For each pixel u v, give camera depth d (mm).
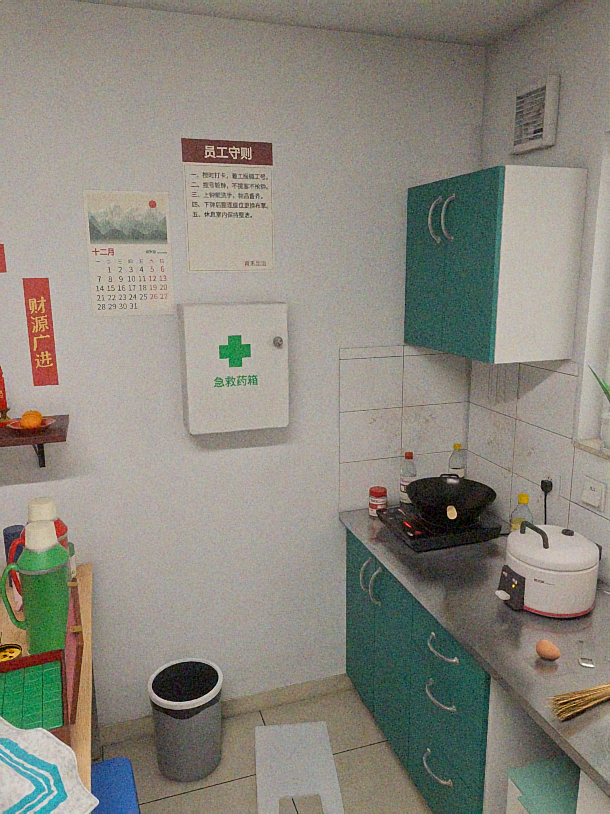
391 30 2100
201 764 2184
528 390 2173
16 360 1996
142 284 2066
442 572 1976
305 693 2585
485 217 1838
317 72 2104
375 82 2171
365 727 2436
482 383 2434
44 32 1840
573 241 1881
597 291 1885
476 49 2260
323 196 2195
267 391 2118
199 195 2065
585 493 1932
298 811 2064
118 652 2303
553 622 1696
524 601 1724
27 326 1984
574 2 1849
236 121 2055
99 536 2194
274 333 2085
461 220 1958
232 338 2044
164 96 1974
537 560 1678
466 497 2348
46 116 1885
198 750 2165
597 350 1929
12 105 1852
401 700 2104
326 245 2235
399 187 2275
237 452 2289
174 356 2148
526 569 1703
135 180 1997
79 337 2041
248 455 2304
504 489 2350
